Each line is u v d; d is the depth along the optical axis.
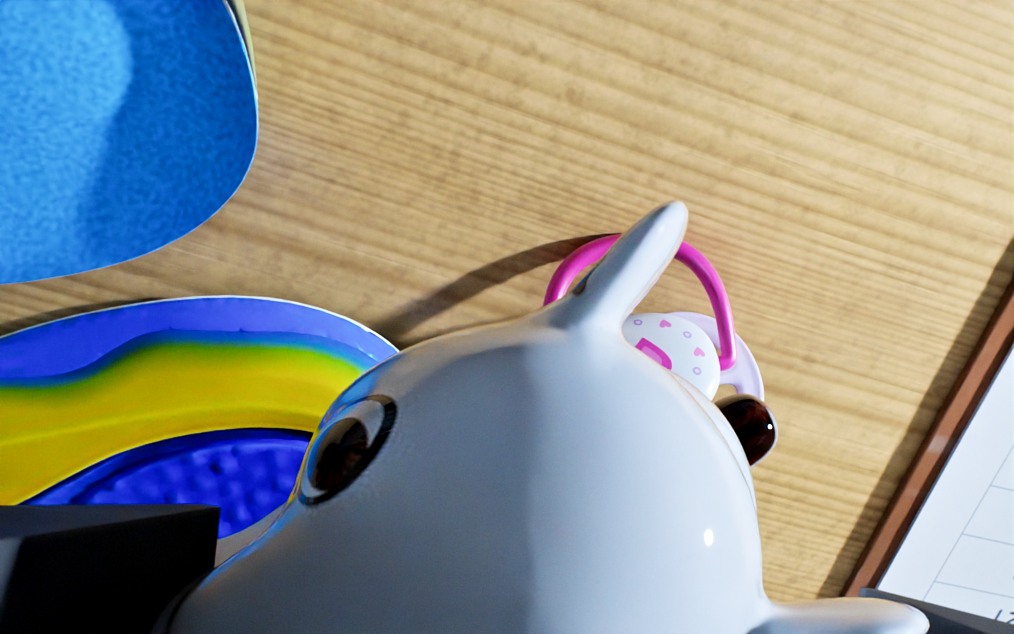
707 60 0.271
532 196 0.280
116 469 0.280
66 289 0.275
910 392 0.320
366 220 0.277
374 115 0.266
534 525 0.070
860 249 0.298
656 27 0.266
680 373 0.276
